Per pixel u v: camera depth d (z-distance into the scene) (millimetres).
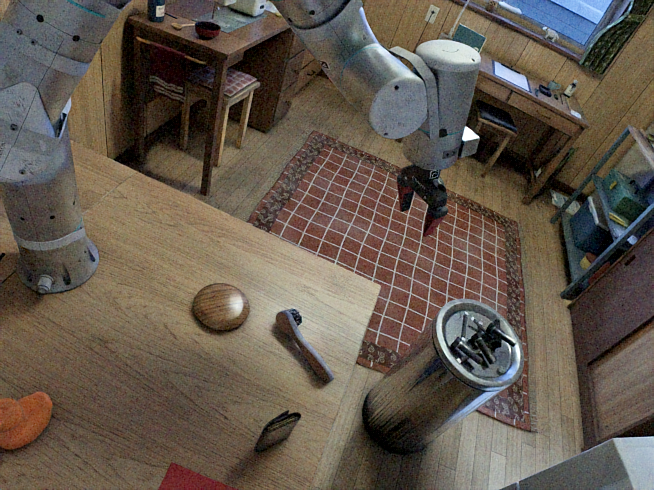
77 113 1611
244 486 613
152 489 570
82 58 434
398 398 1317
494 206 2890
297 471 652
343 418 1529
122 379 668
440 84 570
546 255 2675
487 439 1625
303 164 2537
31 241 649
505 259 2489
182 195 1004
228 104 1990
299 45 2358
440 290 2137
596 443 1634
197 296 809
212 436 651
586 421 1787
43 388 615
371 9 3046
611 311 1950
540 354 2040
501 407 1745
